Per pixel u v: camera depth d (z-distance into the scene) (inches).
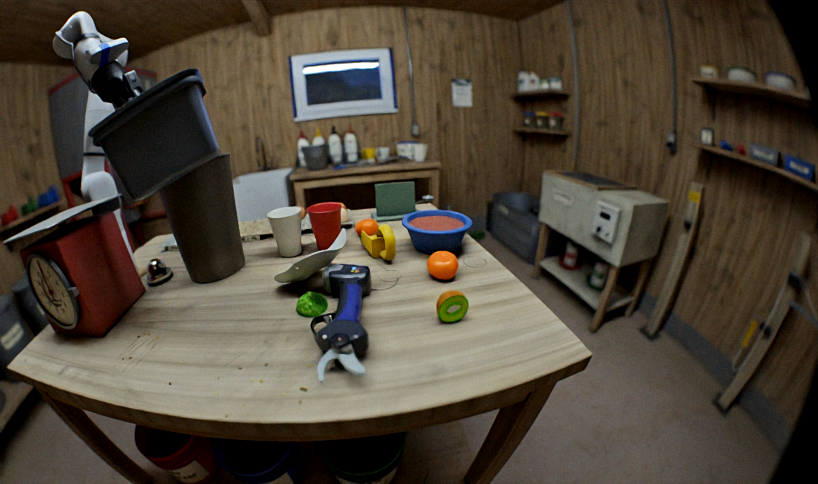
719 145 22.39
